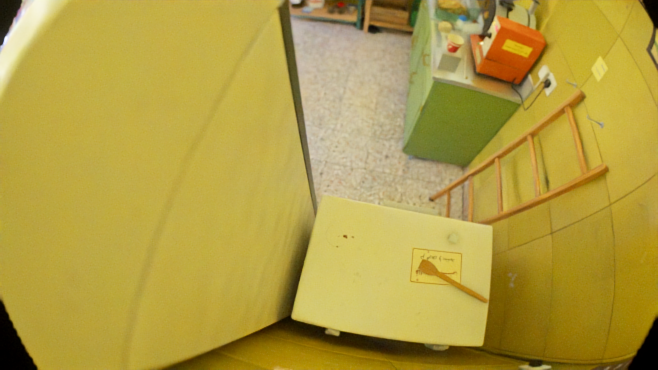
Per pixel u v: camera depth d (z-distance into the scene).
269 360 0.484
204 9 0.211
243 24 0.290
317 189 1.945
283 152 0.589
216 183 0.319
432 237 0.945
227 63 0.282
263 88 0.402
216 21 0.236
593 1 0.578
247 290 0.505
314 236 0.949
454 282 0.854
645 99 0.400
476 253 0.914
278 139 0.534
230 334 0.436
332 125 2.189
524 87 1.206
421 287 0.868
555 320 0.681
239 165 0.377
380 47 2.635
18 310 0.056
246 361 0.439
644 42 0.331
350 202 1.006
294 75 0.545
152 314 0.213
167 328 0.238
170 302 0.245
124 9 0.125
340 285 0.875
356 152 2.079
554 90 0.954
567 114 0.801
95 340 0.131
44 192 0.097
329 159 2.051
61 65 0.093
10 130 0.064
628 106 0.495
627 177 0.500
